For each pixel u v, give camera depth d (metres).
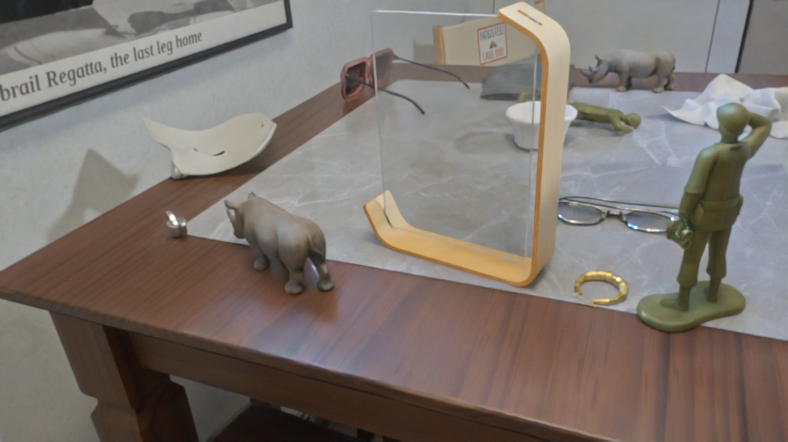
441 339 0.406
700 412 0.337
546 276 0.465
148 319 0.447
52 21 0.707
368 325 0.424
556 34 0.382
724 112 0.351
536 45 0.367
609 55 0.884
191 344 0.431
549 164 0.410
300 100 1.251
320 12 1.280
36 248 0.737
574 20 2.171
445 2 2.019
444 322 0.422
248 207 0.488
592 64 2.215
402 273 0.482
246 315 0.444
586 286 0.450
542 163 0.398
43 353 0.766
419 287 0.463
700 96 0.813
